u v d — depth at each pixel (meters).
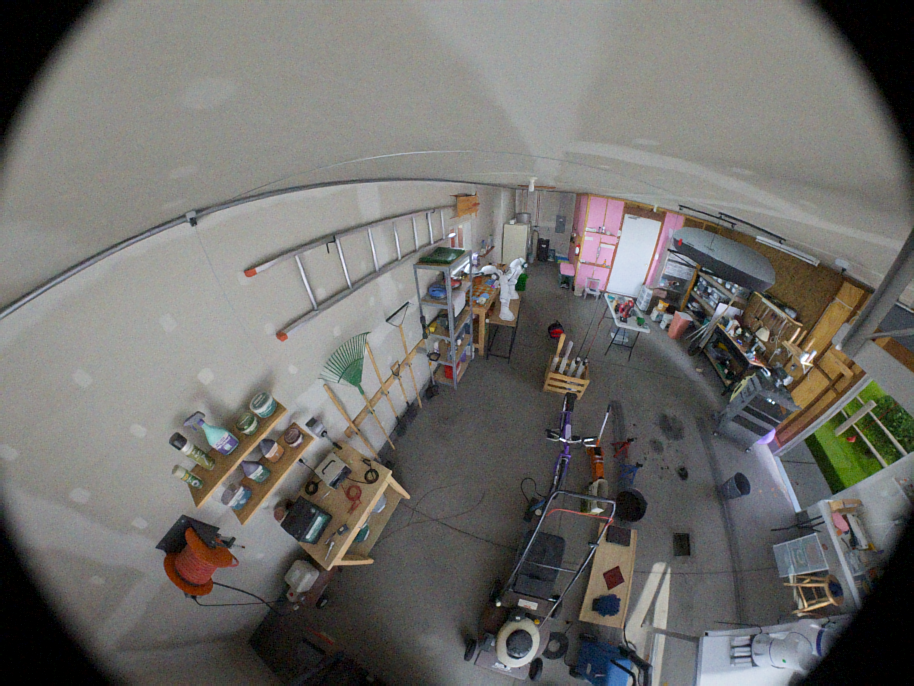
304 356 1.186
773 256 1.454
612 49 0.091
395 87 0.209
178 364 0.517
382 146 0.540
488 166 1.210
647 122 0.225
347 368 1.453
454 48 0.131
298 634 0.633
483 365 3.406
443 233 2.448
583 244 4.696
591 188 2.444
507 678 0.484
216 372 0.688
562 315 4.488
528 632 0.695
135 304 0.334
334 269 1.278
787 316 1.182
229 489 0.618
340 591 1.044
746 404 1.312
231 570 0.557
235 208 0.626
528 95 0.240
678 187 0.727
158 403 0.428
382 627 0.838
